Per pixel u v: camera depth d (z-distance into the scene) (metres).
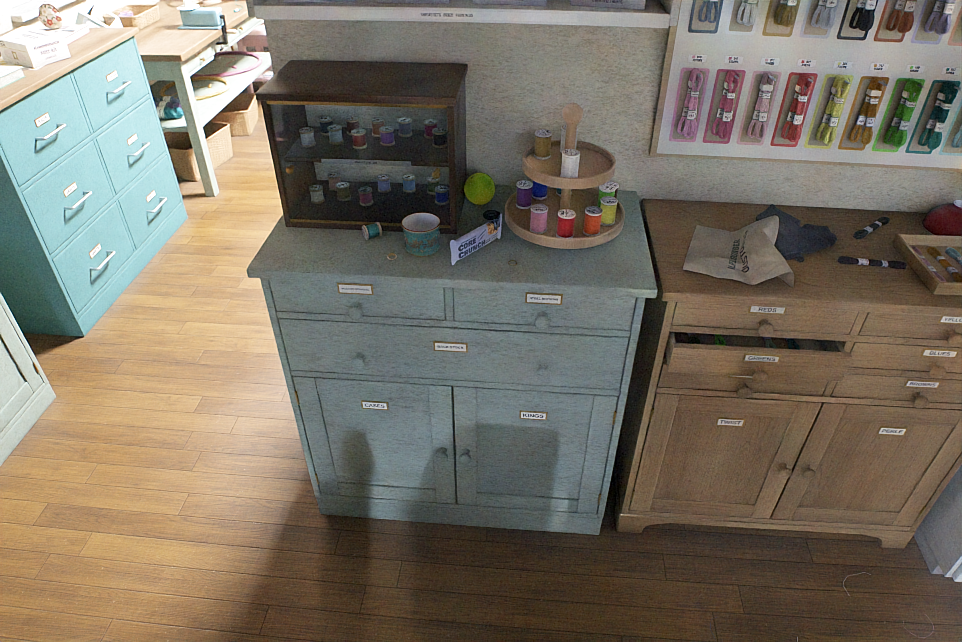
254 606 1.710
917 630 1.650
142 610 1.696
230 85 3.805
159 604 1.710
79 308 2.544
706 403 1.560
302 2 1.352
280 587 1.754
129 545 1.849
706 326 1.425
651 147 1.579
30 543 1.847
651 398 1.564
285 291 1.434
